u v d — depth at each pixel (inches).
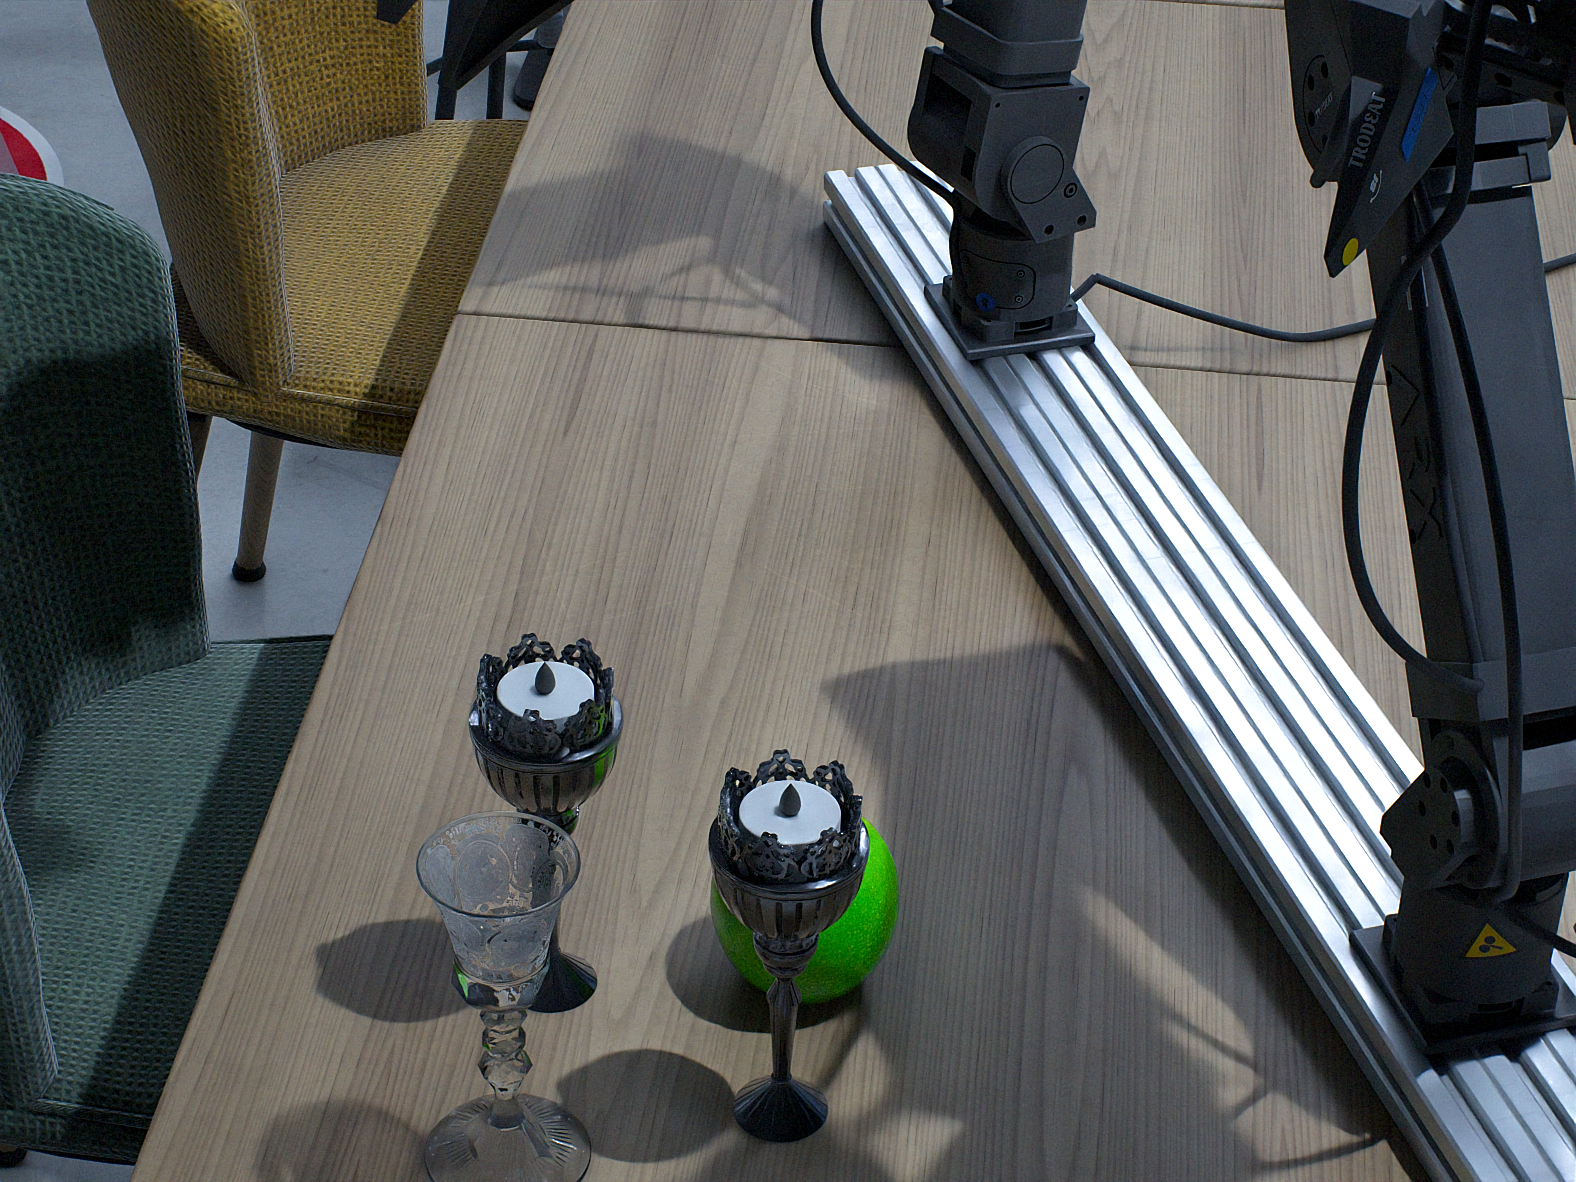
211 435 121.50
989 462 65.35
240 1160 49.98
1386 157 38.88
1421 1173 50.32
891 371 68.91
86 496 75.73
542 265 72.23
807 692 59.83
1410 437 48.82
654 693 59.70
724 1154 50.31
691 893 55.23
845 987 52.39
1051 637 61.37
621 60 80.42
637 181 75.45
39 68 145.28
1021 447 64.43
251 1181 49.63
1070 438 64.73
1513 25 38.65
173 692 78.27
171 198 88.71
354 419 89.55
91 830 74.13
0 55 146.22
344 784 57.38
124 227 73.89
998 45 63.24
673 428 66.93
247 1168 49.85
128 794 75.21
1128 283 72.17
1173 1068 52.07
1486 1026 50.91
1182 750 57.89
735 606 61.95
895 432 66.99
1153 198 75.34
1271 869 54.39
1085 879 55.75
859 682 60.11
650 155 76.48
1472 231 47.91
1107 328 70.59
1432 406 46.88
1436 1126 49.64
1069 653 60.98
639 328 70.13
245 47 83.99
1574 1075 50.41
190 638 79.14
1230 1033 52.75
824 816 47.75
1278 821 55.56
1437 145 40.19
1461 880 49.03
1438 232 38.70
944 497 65.10
